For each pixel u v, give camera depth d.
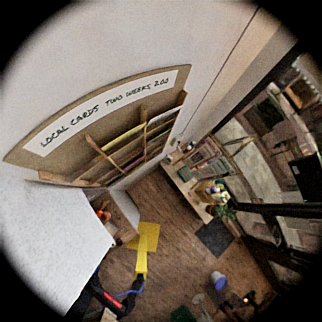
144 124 0.305
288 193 0.615
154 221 1.605
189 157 1.110
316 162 0.295
